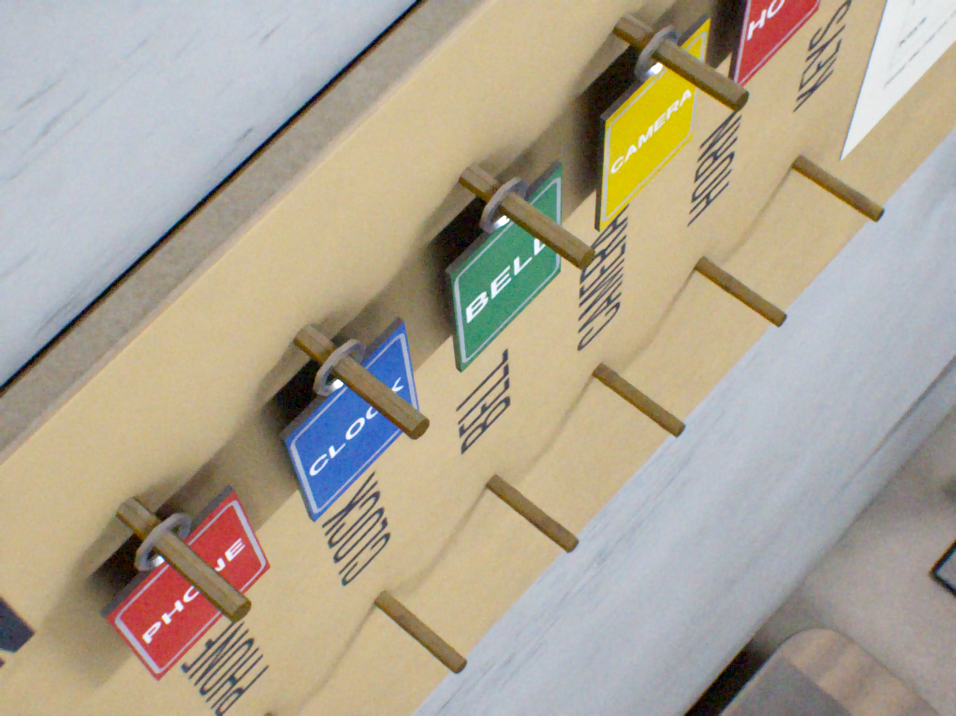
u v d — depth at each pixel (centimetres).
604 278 59.5
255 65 36.1
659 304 67.2
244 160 38.3
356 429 46.2
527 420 63.4
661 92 47.7
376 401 41.7
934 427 200.3
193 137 36.0
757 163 65.2
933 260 121.6
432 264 46.7
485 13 39.5
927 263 120.4
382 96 38.5
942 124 86.9
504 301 48.7
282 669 59.7
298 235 39.4
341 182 39.4
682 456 97.3
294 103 38.4
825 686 184.7
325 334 44.2
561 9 42.6
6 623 40.6
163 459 41.5
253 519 48.6
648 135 49.2
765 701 184.2
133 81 33.1
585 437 71.6
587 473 76.0
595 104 48.4
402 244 44.3
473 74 41.1
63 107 31.9
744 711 183.9
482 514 66.9
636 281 62.8
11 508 37.2
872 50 67.4
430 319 49.2
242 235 37.5
